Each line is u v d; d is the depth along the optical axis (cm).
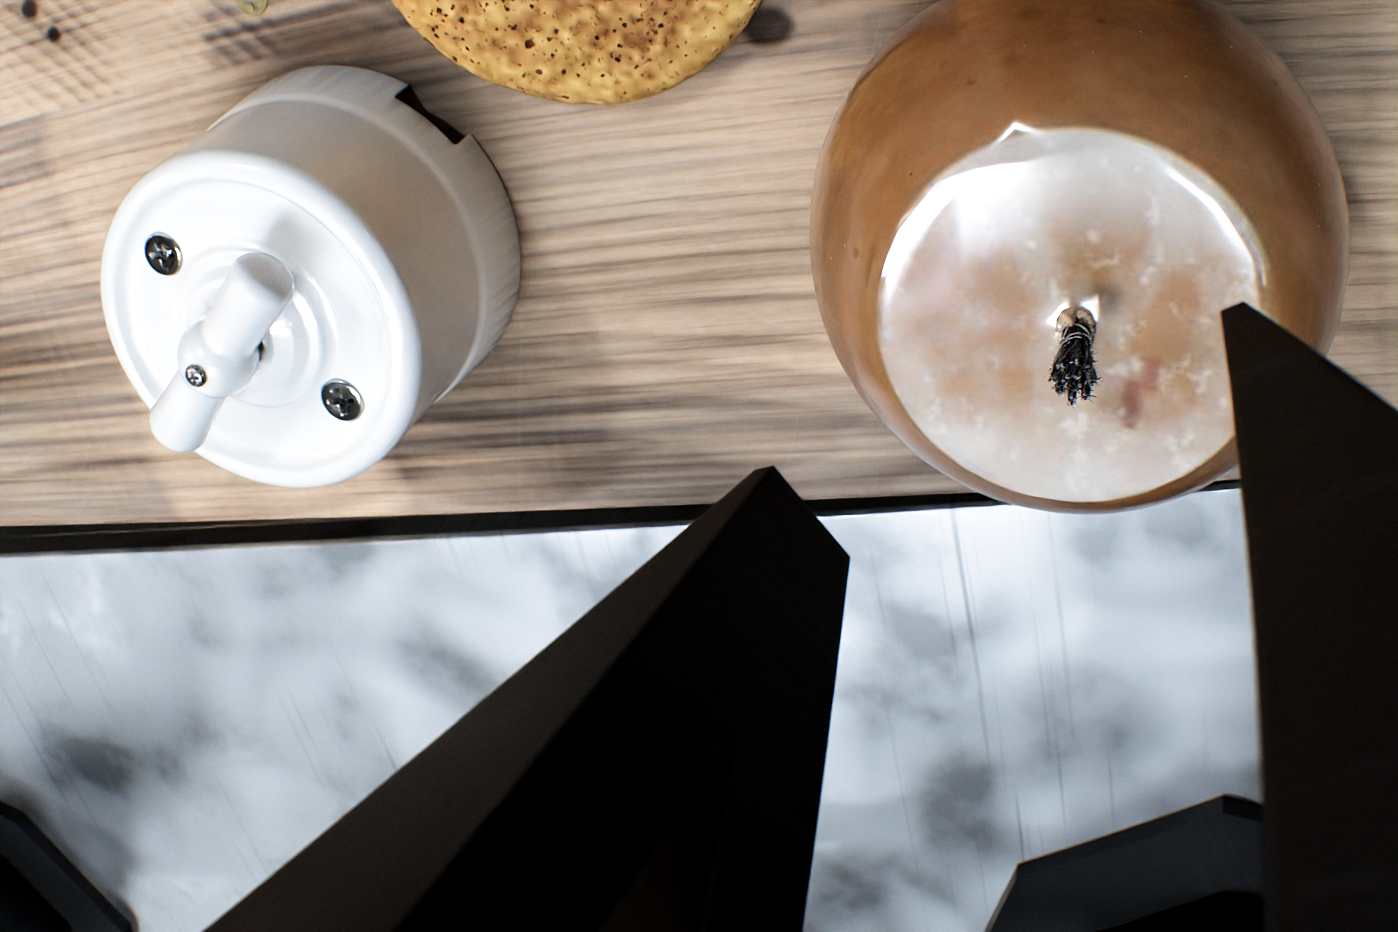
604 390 28.6
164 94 27.9
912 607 48.3
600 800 7.5
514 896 6.9
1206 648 46.0
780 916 8.6
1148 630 46.3
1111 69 17.1
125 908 72.1
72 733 65.2
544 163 26.5
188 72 27.5
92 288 30.9
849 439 27.6
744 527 9.1
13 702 65.5
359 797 61.0
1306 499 5.6
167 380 26.2
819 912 57.0
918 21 19.5
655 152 25.8
